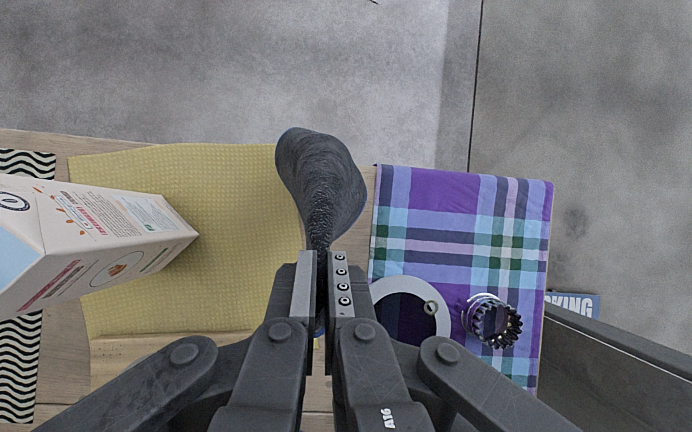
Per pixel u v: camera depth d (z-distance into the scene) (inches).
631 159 53.30
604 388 17.24
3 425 13.79
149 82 46.20
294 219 14.79
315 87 48.39
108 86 45.70
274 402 2.01
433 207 15.42
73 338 14.02
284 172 10.16
